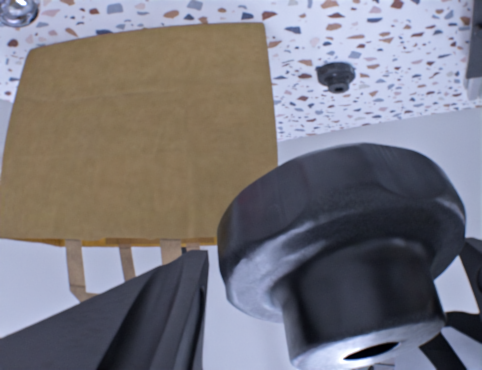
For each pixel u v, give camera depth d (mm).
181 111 353
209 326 842
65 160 327
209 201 323
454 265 608
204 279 75
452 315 74
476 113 631
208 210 320
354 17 379
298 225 59
